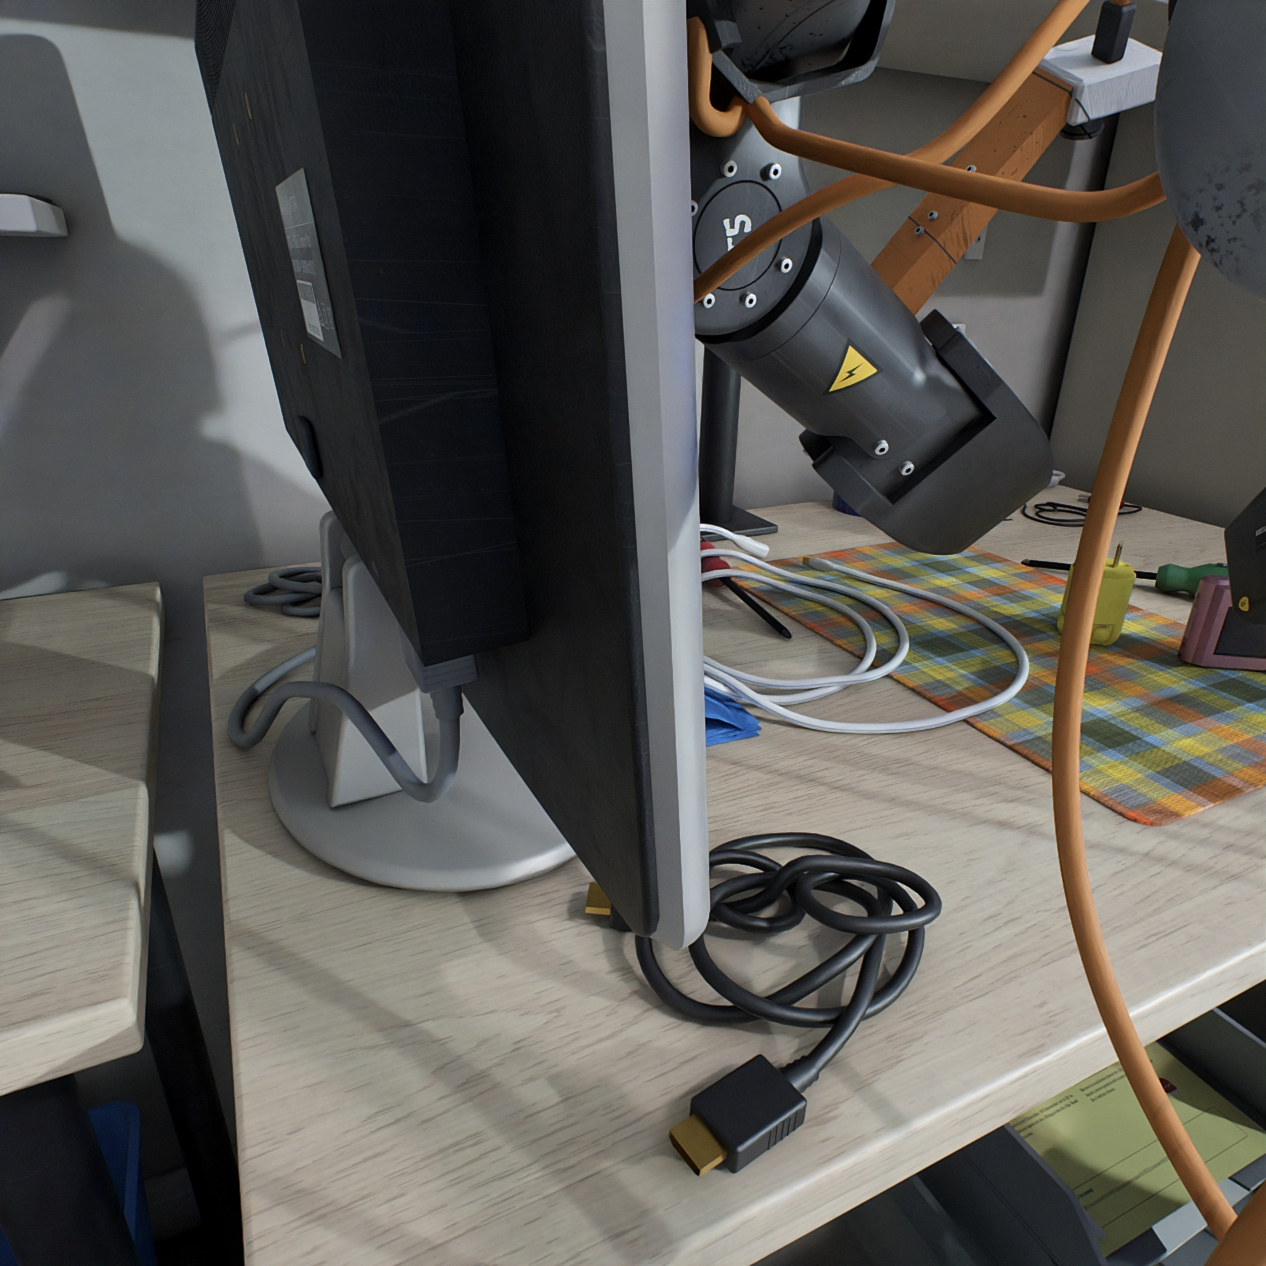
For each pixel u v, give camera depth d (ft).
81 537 2.096
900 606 2.051
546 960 1.003
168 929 2.267
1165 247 2.874
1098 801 1.322
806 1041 0.904
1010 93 0.751
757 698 1.518
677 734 0.549
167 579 2.217
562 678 0.665
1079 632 0.676
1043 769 1.404
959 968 1.002
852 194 0.792
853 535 2.605
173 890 2.545
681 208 0.424
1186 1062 2.437
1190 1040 2.438
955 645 1.844
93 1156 1.199
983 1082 0.862
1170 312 0.577
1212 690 1.666
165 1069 2.401
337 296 0.634
